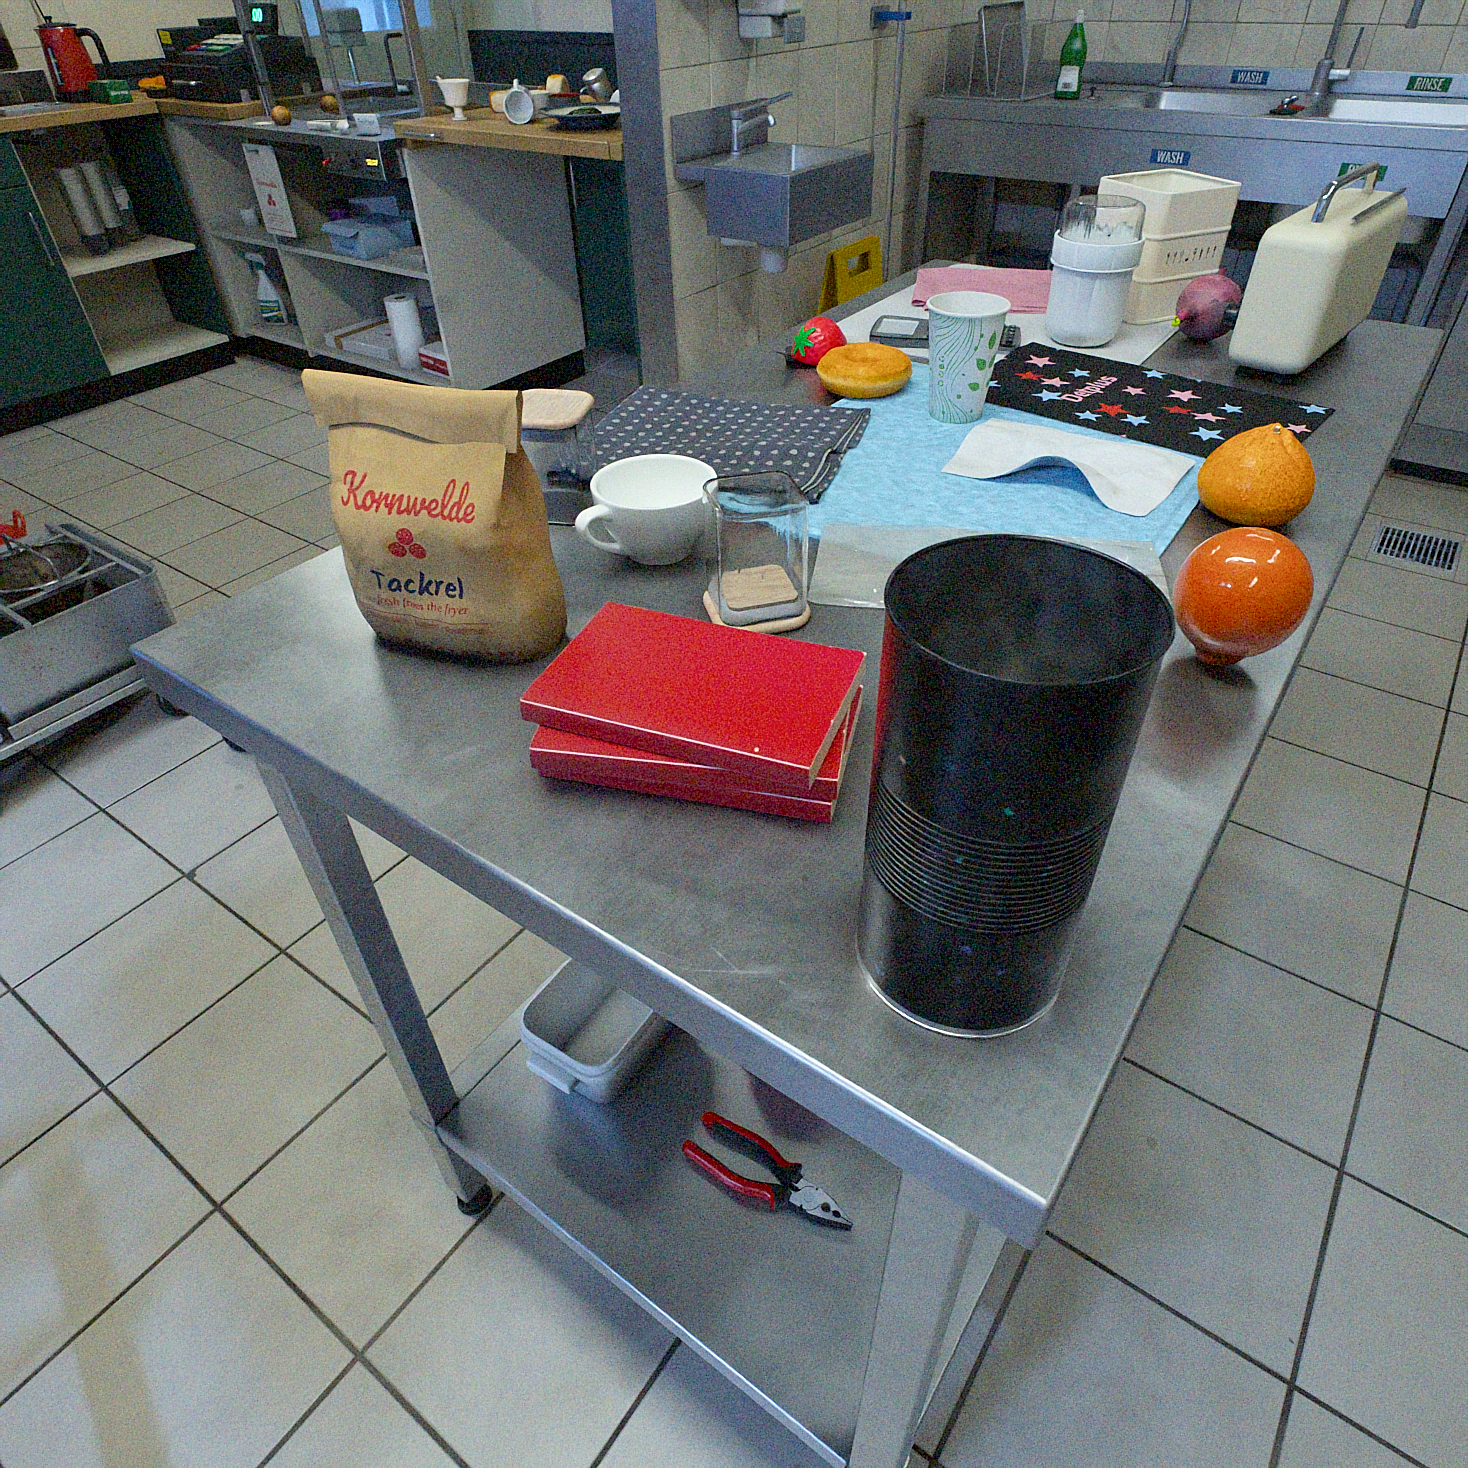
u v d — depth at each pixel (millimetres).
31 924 1653
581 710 544
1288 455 760
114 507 2923
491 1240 1229
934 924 392
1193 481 858
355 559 631
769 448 899
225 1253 1224
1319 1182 1263
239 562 2636
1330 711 2028
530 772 578
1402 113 2767
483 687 646
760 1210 1017
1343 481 861
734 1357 911
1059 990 447
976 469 882
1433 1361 1102
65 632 1825
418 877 1718
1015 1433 1058
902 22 2778
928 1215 505
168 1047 1459
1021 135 2963
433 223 2985
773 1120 1095
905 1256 548
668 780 541
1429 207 2495
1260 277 1000
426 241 2987
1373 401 1006
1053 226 3336
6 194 3115
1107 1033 431
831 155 2478
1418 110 2744
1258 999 1483
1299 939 1569
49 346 3358
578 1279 1191
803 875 509
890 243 3334
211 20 3306
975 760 333
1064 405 1002
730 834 534
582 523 717
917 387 1055
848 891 500
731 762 521
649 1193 1034
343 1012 1500
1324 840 1740
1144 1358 1111
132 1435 1074
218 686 654
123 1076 1422
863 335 1208
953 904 380
